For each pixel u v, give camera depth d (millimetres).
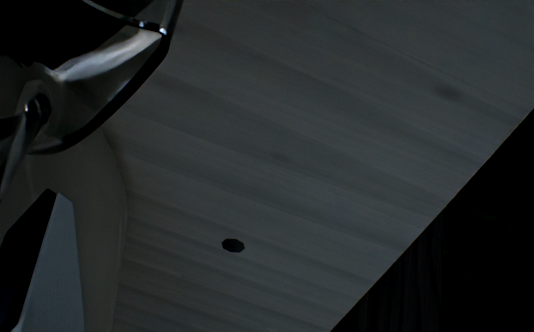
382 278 702
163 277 384
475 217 1052
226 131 321
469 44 281
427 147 313
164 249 371
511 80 289
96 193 313
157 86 311
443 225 754
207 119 318
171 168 337
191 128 322
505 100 295
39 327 142
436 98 298
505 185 1176
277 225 351
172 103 315
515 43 278
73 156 303
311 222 348
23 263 151
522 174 1332
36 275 149
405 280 709
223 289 384
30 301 144
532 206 795
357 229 347
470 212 1055
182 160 334
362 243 352
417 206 334
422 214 337
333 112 308
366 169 325
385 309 688
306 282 373
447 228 1058
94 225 308
